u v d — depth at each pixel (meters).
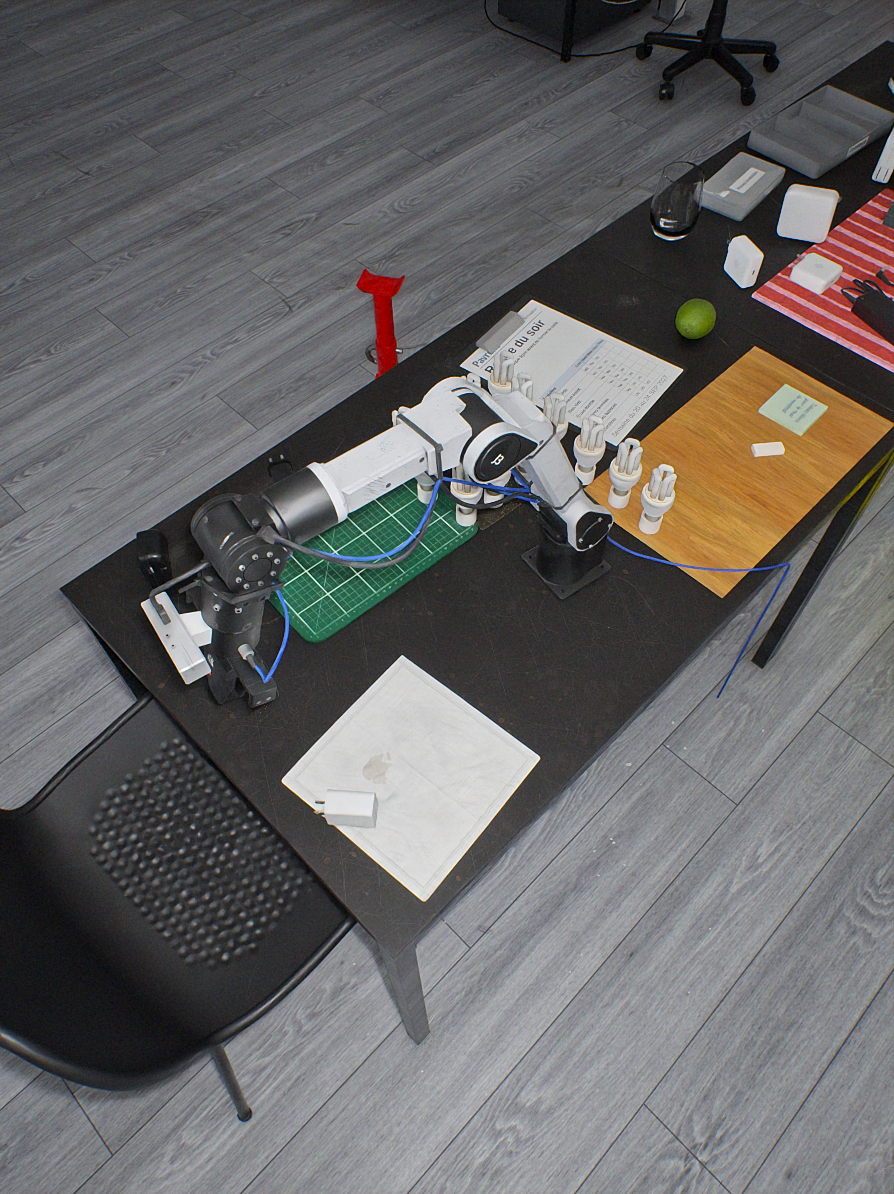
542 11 3.510
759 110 3.280
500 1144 1.447
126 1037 0.977
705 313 1.406
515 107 3.302
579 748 1.045
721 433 1.331
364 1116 1.470
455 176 3.044
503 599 1.165
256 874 1.232
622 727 1.075
